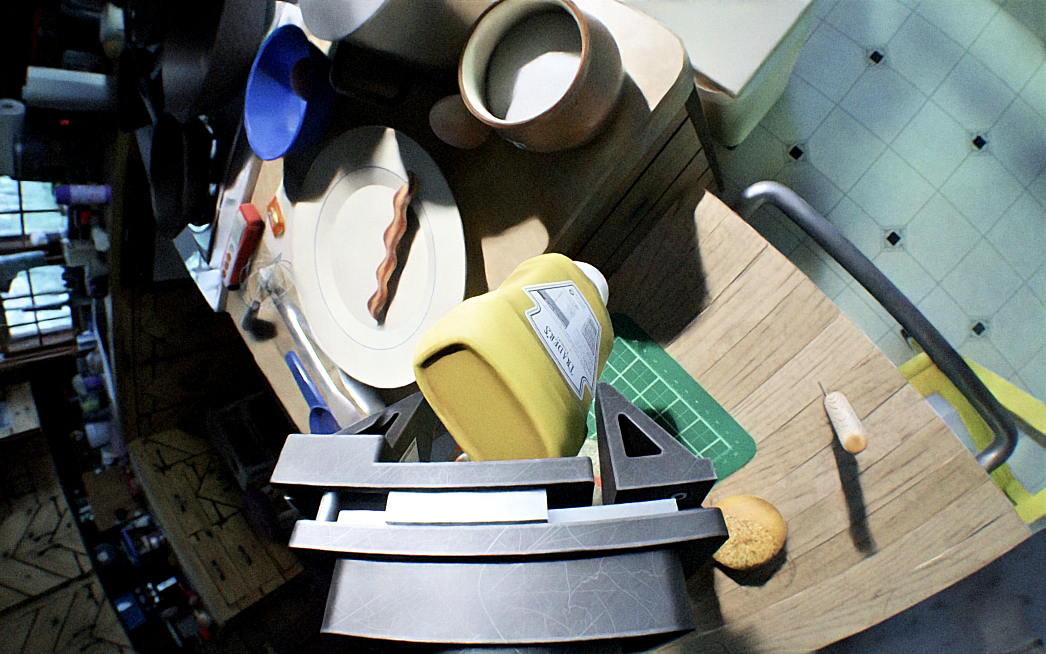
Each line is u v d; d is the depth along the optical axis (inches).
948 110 27.38
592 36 8.03
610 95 8.99
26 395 63.00
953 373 10.40
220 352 81.79
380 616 2.90
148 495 70.90
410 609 2.95
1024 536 7.90
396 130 13.21
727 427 12.60
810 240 36.57
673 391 13.35
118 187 42.74
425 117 13.71
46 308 54.04
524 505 3.61
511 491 3.73
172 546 67.50
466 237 13.70
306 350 19.24
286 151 14.43
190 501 76.93
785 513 12.04
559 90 9.35
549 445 5.08
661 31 9.44
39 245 54.16
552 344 6.09
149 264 53.59
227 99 17.47
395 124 14.46
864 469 10.58
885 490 10.28
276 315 21.17
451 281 13.29
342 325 17.07
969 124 26.60
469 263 13.82
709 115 27.69
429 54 10.73
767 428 12.03
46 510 59.15
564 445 5.19
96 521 68.64
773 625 12.65
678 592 2.93
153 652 62.99
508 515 3.54
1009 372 27.82
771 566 12.48
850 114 32.27
